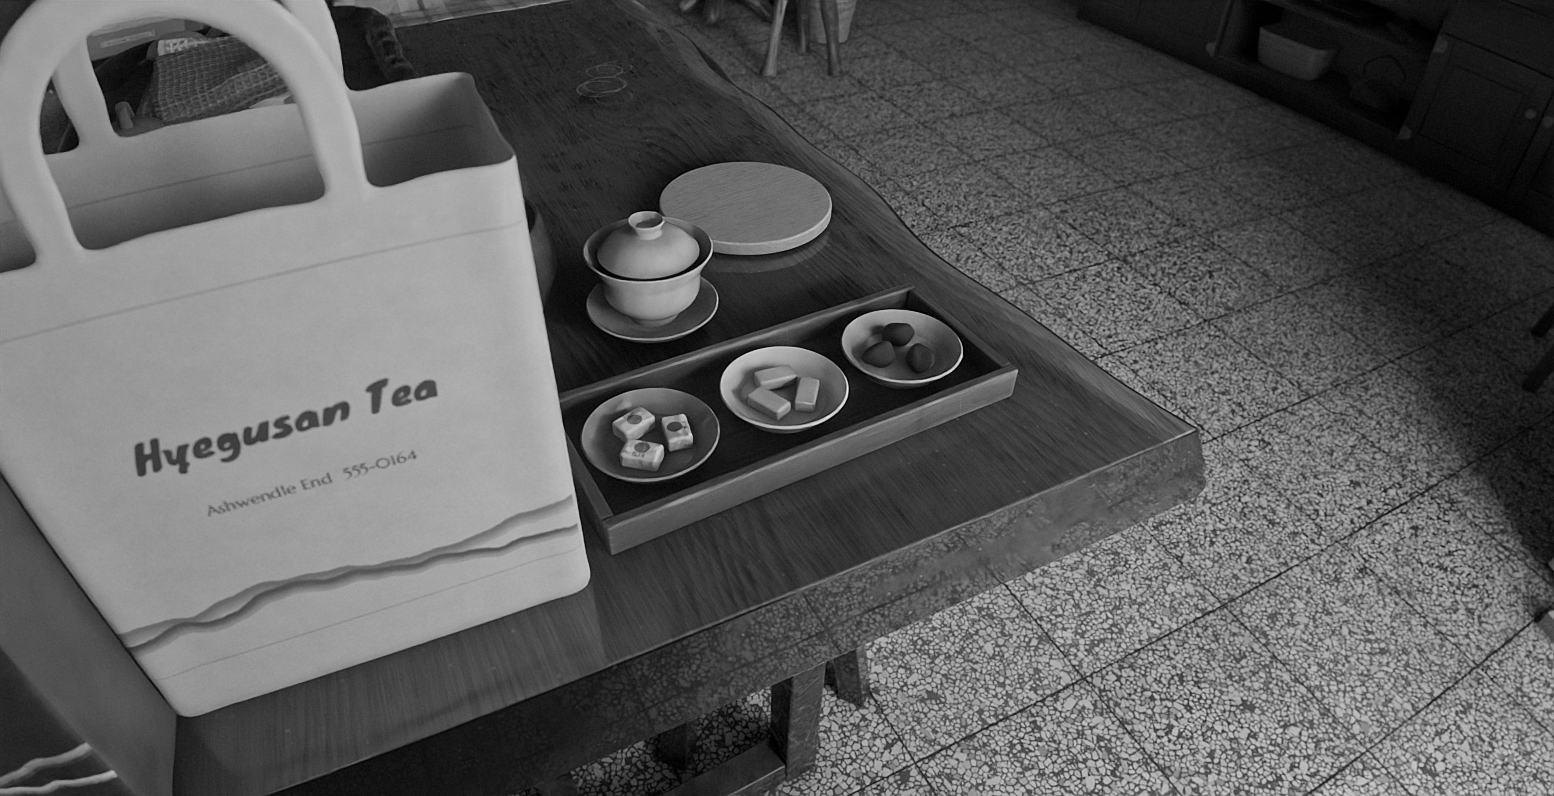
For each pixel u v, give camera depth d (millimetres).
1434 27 2794
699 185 824
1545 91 2275
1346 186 2614
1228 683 1312
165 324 305
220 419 336
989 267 2192
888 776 1199
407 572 426
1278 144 2827
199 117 847
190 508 353
